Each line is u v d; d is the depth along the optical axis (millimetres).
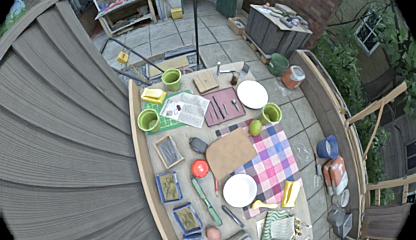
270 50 1680
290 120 1521
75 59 197
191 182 485
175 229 409
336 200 960
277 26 1239
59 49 130
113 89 420
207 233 369
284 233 352
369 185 599
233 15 2141
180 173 497
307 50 1541
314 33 1276
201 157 521
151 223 343
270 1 1725
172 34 2157
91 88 279
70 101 187
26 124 59
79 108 218
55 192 88
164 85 645
